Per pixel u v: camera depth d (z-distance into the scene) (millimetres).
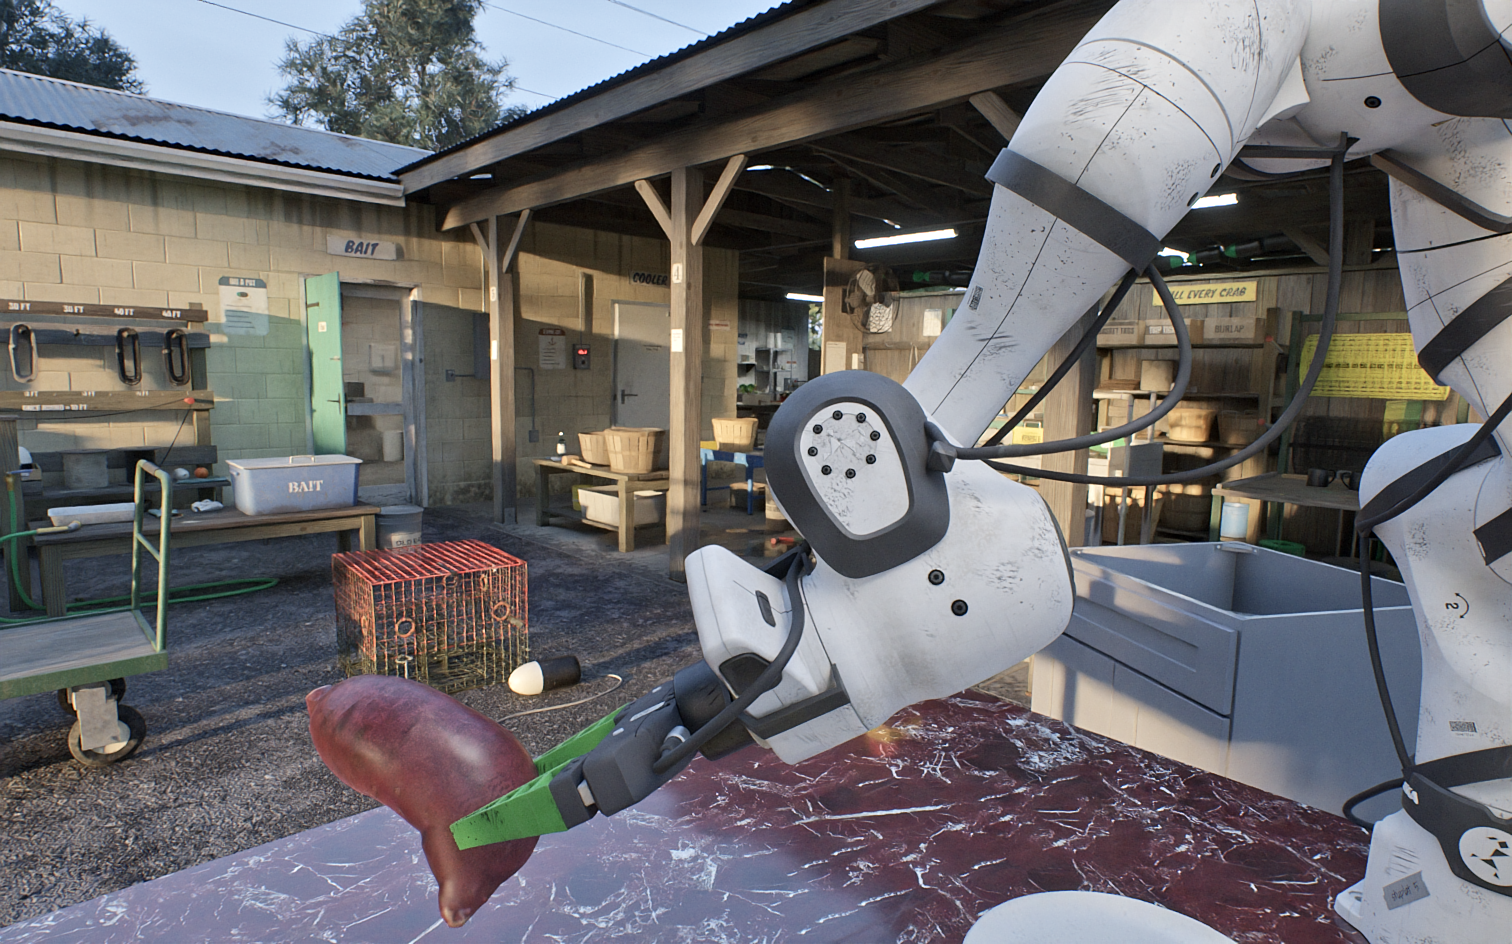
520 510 7725
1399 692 1740
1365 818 1760
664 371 9457
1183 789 856
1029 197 455
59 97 6490
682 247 4990
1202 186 455
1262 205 6609
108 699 2773
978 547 409
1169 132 428
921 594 406
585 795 392
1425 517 595
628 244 9024
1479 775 552
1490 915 554
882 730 982
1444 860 576
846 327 6332
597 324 8858
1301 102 480
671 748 395
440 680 3394
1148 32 436
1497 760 544
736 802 812
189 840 2336
